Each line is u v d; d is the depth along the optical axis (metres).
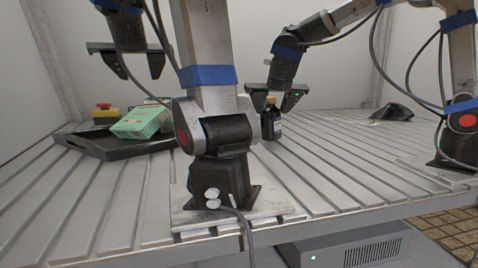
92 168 0.574
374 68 1.320
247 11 1.046
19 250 0.327
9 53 0.697
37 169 0.564
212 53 0.340
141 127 0.734
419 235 1.257
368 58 1.301
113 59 0.610
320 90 1.291
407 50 1.176
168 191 0.480
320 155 0.681
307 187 0.506
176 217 0.385
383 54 1.285
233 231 0.382
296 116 1.160
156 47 0.624
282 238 0.432
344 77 1.303
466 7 0.464
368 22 1.224
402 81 1.234
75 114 0.973
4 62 0.668
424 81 1.127
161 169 0.576
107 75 0.987
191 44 0.324
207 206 0.401
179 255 0.381
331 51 1.226
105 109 0.946
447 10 0.476
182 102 0.349
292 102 0.752
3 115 0.622
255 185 0.481
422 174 0.576
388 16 1.212
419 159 0.638
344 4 0.526
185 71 0.348
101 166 0.614
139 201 0.447
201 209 0.403
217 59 0.346
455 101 0.514
